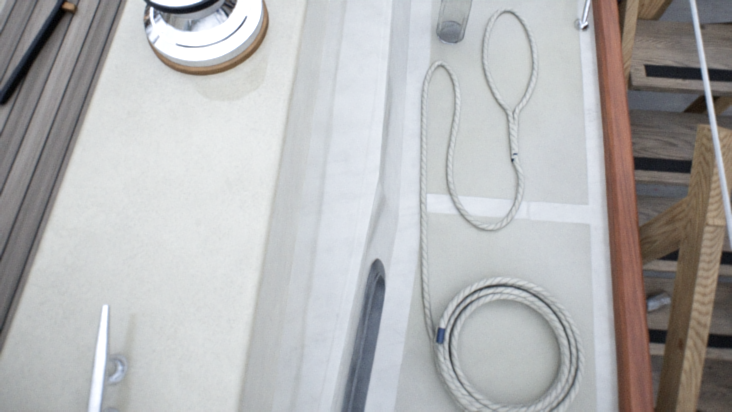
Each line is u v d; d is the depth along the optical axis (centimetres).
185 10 79.9
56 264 75.7
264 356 85.0
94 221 78.5
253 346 77.2
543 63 164.9
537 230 141.5
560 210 144.1
